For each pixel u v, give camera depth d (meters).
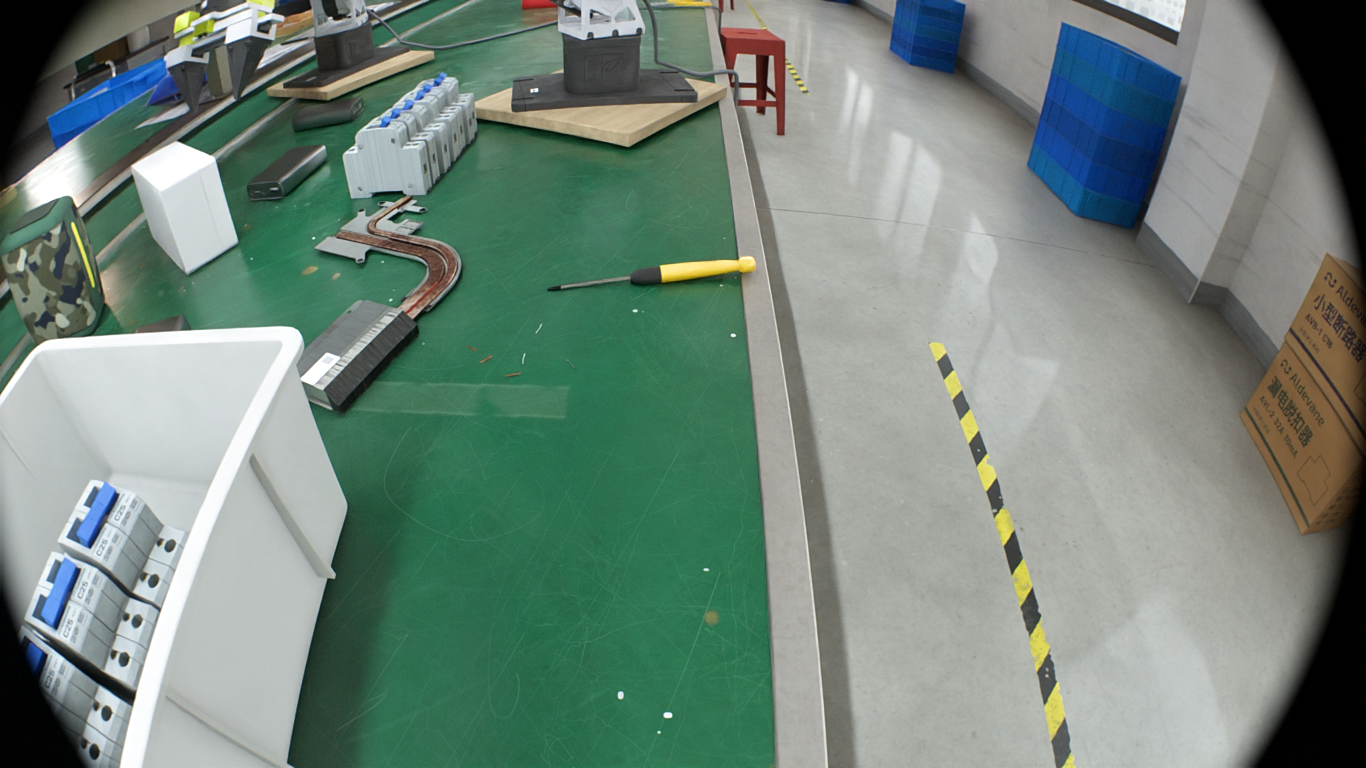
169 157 0.420
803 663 0.226
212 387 0.222
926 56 4.341
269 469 0.192
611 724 0.207
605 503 0.285
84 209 0.560
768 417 0.327
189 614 0.132
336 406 0.314
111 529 0.164
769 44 2.448
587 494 0.288
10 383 0.177
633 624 0.240
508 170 0.554
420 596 0.241
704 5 1.385
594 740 0.202
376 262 0.432
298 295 0.400
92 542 0.158
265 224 0.487
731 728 0.207
